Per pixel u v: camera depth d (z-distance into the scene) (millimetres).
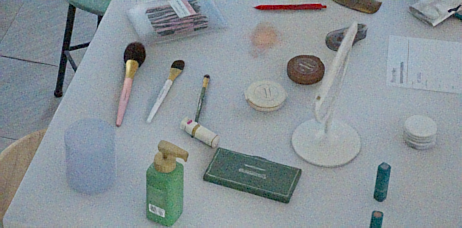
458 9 2635
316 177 2296
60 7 3847
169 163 2126
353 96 2454
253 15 2617
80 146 2330
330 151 2327
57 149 2322
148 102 2420
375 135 2379
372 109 2430
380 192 2243
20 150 2750
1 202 2640
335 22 2611
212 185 2273
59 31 3768
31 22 3792
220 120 2392
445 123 2410
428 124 2357
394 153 2347
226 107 2418
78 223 2197
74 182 2265
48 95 3569
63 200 2234
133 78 2446
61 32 3765
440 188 2289
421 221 2230
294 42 2561
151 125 2376
